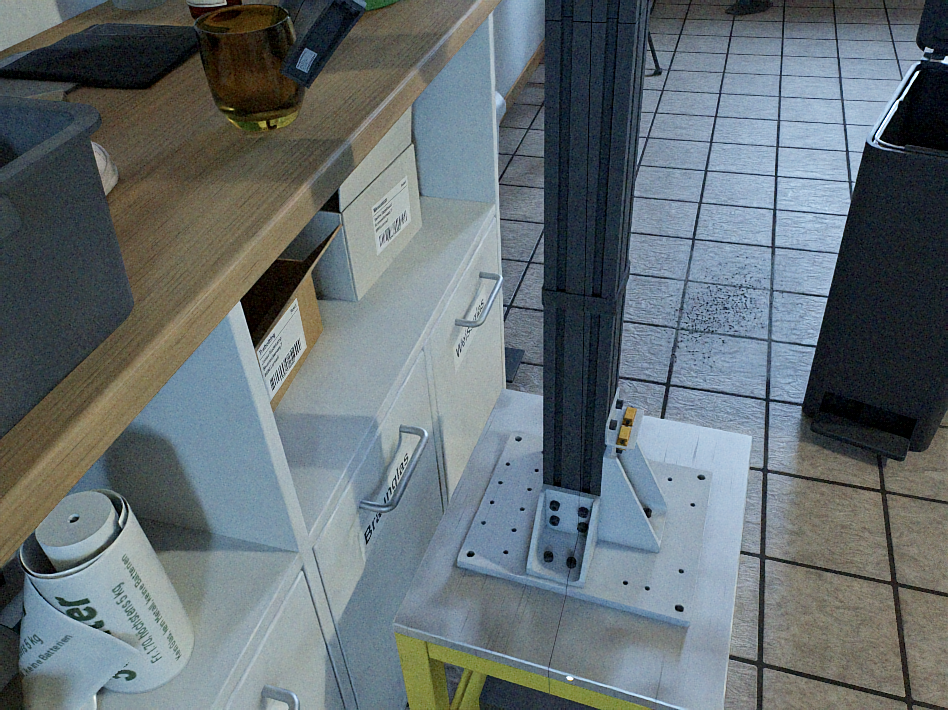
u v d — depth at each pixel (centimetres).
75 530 56.0
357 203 99.5
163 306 49.7
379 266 108.5
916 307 138.0
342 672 89.4
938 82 149.6
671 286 203.6
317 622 80.6
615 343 71.5
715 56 323.4
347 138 67.5
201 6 91.6
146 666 62.9
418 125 119.0
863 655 125.6
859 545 141.1
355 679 93.8
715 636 77.5
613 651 76.8
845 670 123.9
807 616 131.0
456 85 113.3
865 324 145.2
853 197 133.8
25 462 39.9
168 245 55.3
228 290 53.1
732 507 89.3
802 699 120.7
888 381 150.0
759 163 251.8
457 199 125.0
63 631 57.6
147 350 46.5
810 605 132.5
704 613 79.4
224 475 70.0
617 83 54.8
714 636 77.5
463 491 92.9
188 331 49.6
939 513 145.6
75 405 43.0
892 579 135.8
